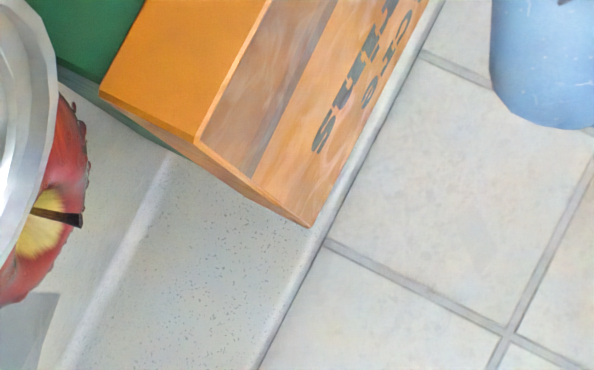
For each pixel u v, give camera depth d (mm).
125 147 500
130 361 549
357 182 552
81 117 445
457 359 530
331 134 446
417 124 550
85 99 441
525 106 113
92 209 498
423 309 537
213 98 304
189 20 309
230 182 426
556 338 521
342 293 546
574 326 520
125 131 492
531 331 524
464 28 552
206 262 548
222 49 306
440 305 535
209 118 304
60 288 506
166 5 311
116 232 538
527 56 110
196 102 305
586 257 524
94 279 540
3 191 189
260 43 314
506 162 538
